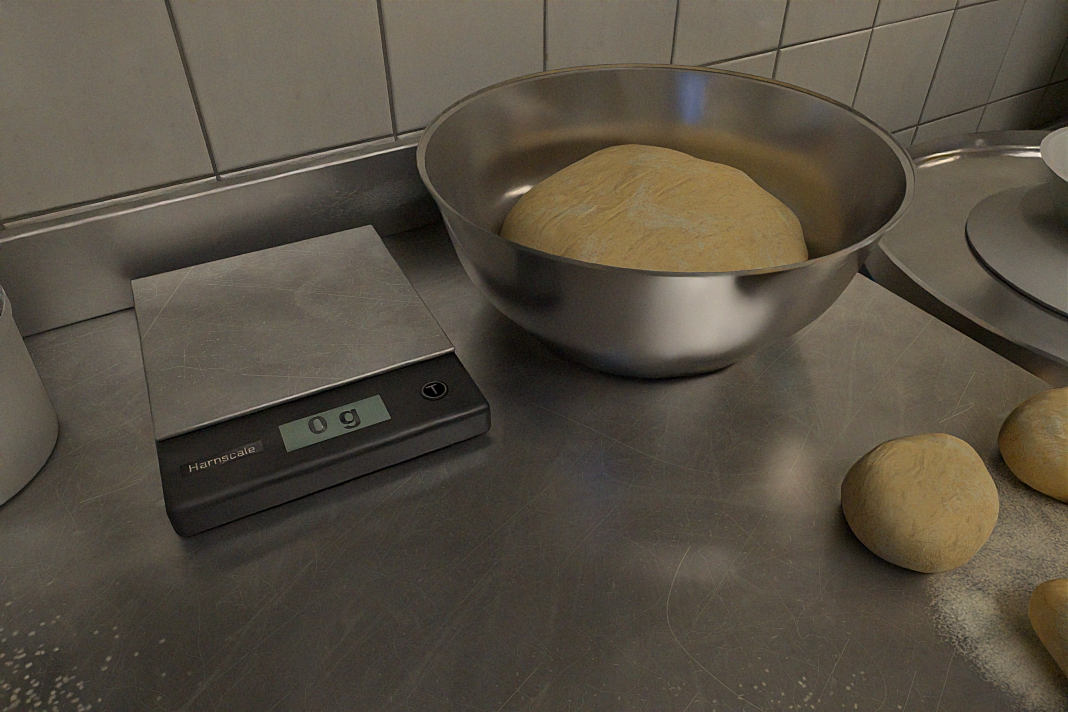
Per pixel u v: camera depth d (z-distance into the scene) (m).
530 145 0.644
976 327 0.604
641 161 0.560
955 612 0.383
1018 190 0.781
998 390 0.514
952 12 0.944
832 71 0.890
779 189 0.624
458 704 0.348
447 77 0.647
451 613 0.385
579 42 0.694
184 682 0.357
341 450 0.435
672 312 0.422
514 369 0.534
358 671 0.361
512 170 0.638
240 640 0.374
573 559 0.410
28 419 0.447
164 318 0.525
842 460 0.465
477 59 0.652
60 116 0.518
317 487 0.437
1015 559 0.408
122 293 0.585
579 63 0.706
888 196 0.503
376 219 0.663
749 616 0.382
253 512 0.427
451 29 0.625
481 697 0.351
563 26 0.677
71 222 0.540
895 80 0.959
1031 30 1.052
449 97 0.658
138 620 0.383
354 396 0.470
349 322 0.520
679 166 0.553
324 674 0.360
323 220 0.638
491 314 0.586
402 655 0.367
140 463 0.467
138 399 0.512
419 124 0.657
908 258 0.721
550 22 0.668
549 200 0.536
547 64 0.690
